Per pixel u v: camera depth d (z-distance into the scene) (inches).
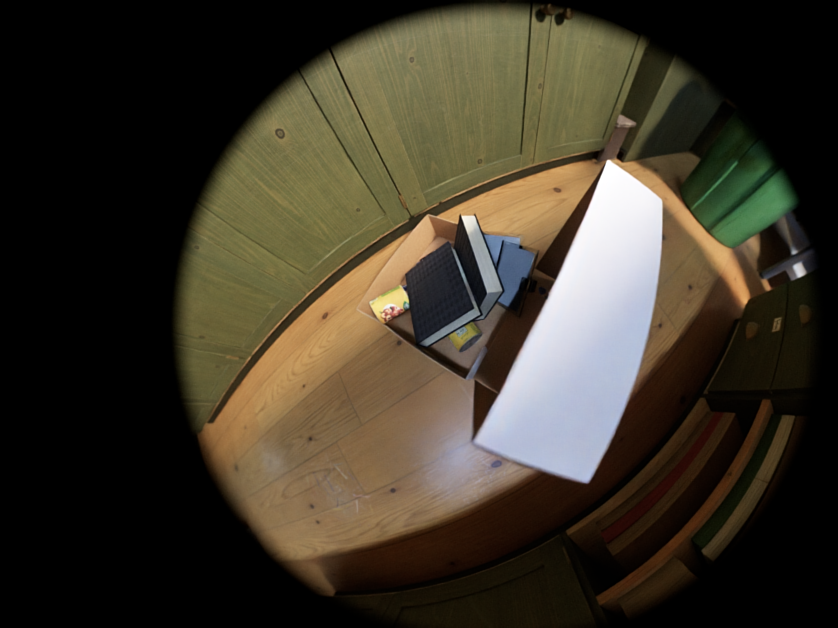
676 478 10.67
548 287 21.77
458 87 10.11
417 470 17.15
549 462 4.54
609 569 9.93
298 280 16.22
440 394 19.43
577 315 5.41
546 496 16.28
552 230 24.74
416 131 12.36
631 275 6.04
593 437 4.82
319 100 5.38
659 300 21.98
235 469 13.78
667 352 20.11
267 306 14.98
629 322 5.65
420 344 17.16
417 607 6.99
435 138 14.00
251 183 6.24
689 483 9.20
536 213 25.61
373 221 18.06
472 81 10.01
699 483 9.00
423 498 16.21
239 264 9.26
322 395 19.10
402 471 17.05
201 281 6.48
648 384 19.19
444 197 21.21
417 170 16.20
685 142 31.49
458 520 15.51
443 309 16.52
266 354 20.42
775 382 7.08
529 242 24.17
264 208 8.48
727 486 5.84
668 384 19.05
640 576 4.77
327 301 22.54
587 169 29.28
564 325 5.30
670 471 11.84
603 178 7.01
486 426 4.55
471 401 19.25
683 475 10.35
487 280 15.64
